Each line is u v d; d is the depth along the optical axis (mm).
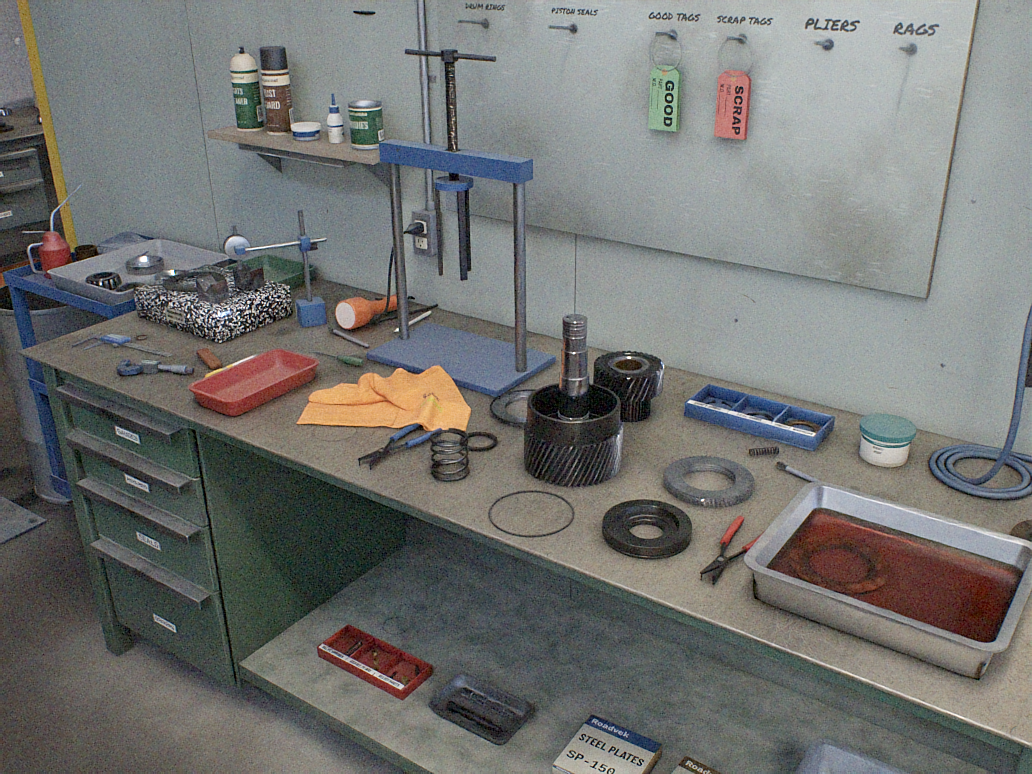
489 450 1857
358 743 2174
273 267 2802
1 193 4447
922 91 1689
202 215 2946
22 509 3293
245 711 2466
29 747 2366
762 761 2070
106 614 2599
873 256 1836
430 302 2543
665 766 2060
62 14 2986
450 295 2495
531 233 2285
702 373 2157
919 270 1798
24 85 5170
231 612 2299
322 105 2514
